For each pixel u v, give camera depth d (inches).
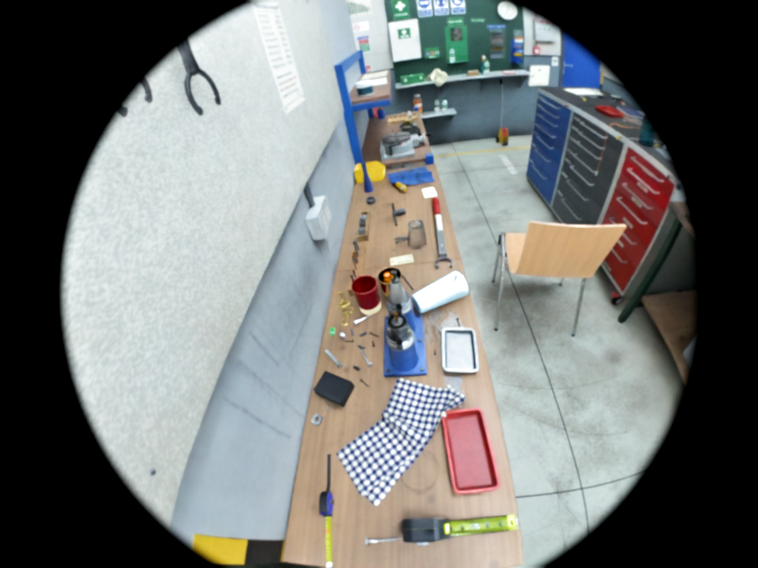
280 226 25.22
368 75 86.94
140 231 11.34
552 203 98.42
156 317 11.95
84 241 8.61
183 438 12.50
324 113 41.80
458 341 31.48
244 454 18.34
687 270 57.17
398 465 23.55
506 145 150.22
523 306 75.51
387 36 125.75
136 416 10.20
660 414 49.12
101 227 9.40
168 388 12.13
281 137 26.46
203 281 15.26
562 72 130.31
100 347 9.07
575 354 63.31
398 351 27.07
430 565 18.36
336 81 51.25
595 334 65.69
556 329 68.85
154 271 12.03
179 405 12.62
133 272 10.91
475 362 28.89
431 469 23.32
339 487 23.41
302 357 29.63
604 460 46.97
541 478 47.78
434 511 21.04
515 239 68.54
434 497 21.76
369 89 59.07
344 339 34.48
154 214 12.14
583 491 44.34
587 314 70.00
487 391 27.22
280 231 25.15
